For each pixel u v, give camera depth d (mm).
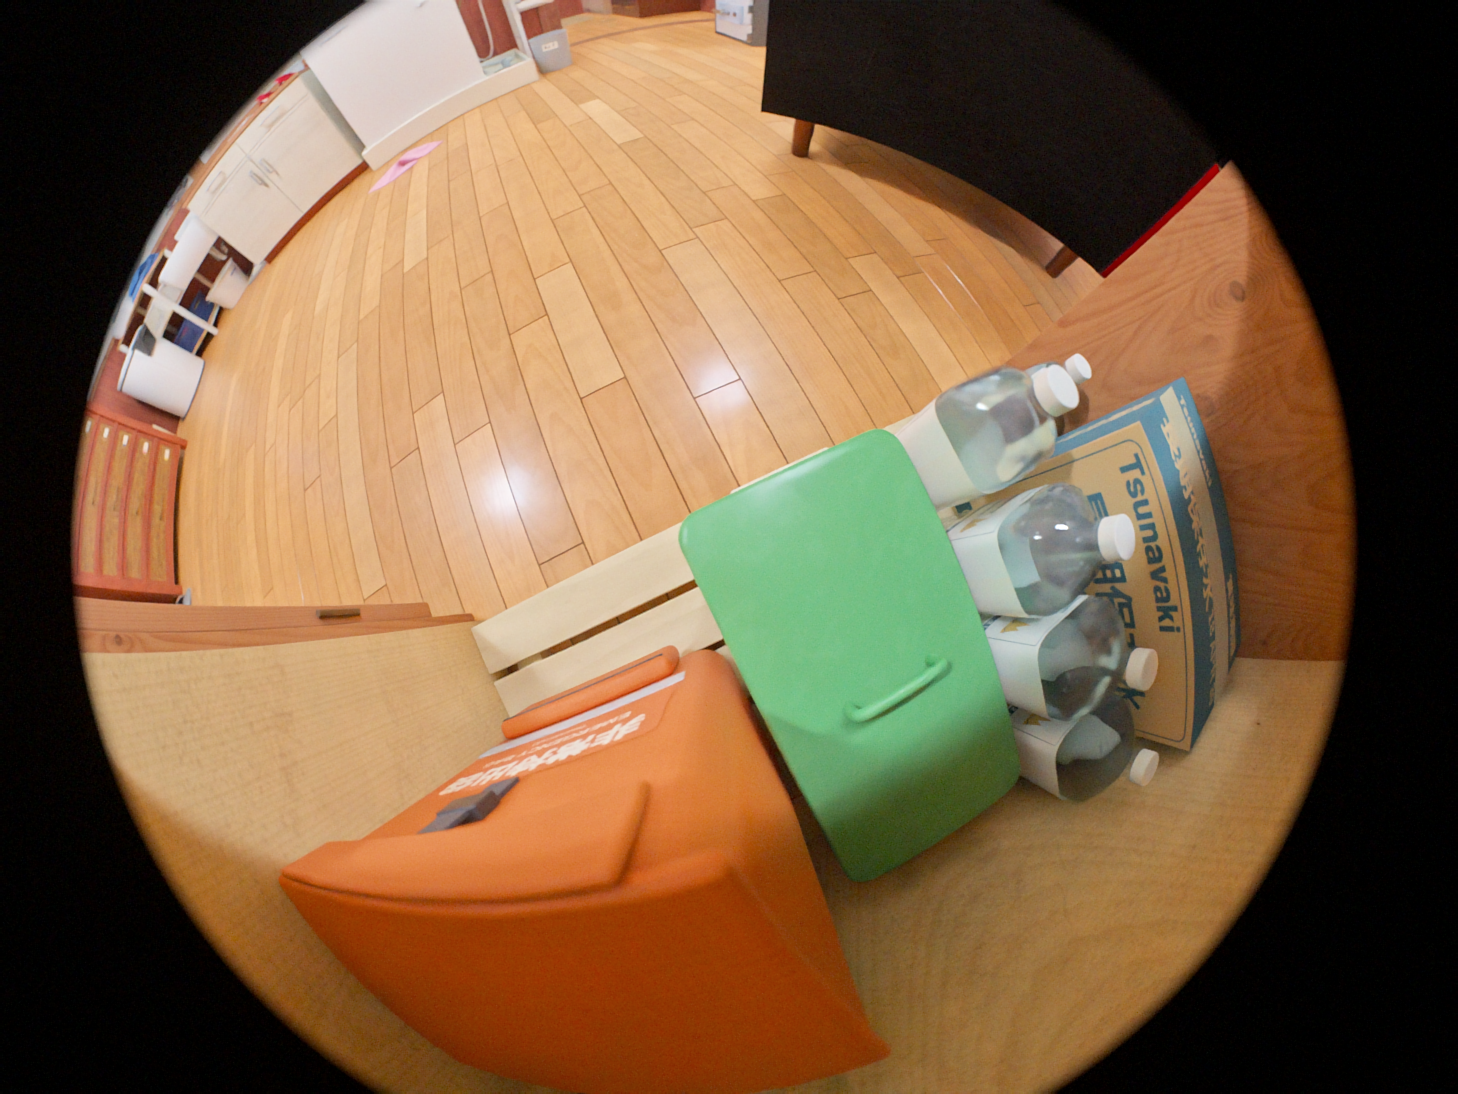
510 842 99
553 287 575
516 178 620
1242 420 111
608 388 554
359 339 581
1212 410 151
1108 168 202
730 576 298
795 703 288
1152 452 164
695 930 69
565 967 67
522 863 83
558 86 696
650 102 653
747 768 187
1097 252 404
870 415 547
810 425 546
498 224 600
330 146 414
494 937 67
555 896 74
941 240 587
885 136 447
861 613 294
